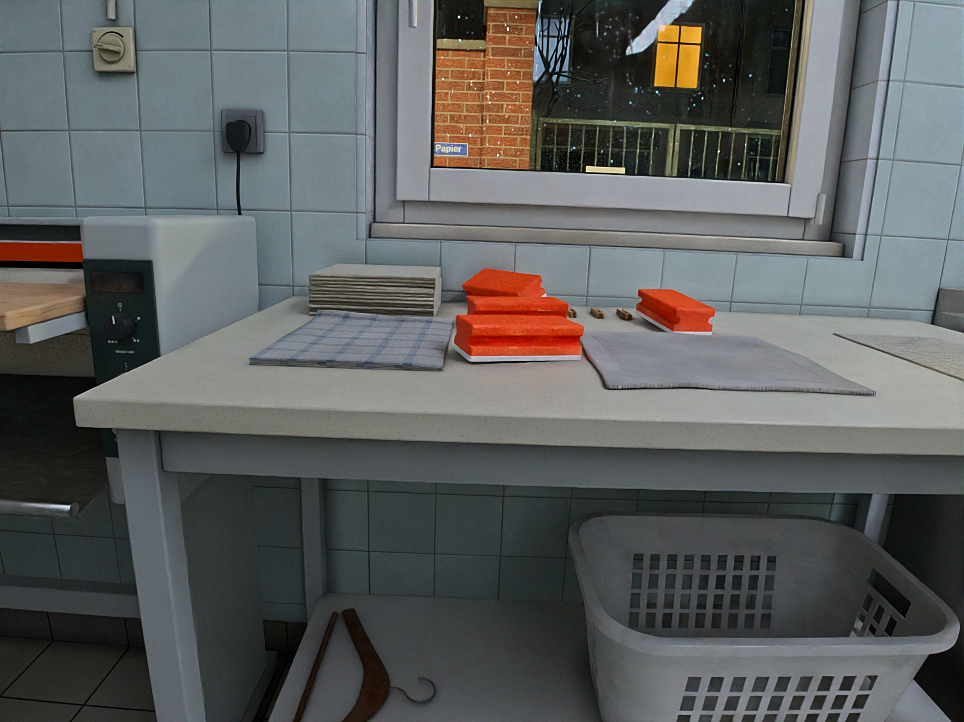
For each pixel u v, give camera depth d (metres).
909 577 0.973
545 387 0.636
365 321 0.937
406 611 1.277
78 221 1.036
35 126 1.148
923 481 0.605
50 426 1.003
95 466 0.901
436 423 0.549
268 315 0.996
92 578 1.385
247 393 0.579
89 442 0.963
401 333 0.859
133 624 1.407
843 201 1.244
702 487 0.606
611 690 0.924
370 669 1.088
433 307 1.005
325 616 1.249
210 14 1.102
